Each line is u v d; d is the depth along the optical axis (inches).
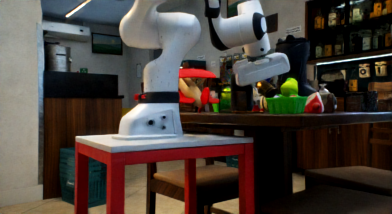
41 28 124.53
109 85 136.54
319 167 152.08
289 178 54.89
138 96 43.31
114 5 274.21
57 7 282.90
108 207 34.25
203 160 206.33
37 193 123.15
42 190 123.99
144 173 167.52
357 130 138.49
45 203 119.28
